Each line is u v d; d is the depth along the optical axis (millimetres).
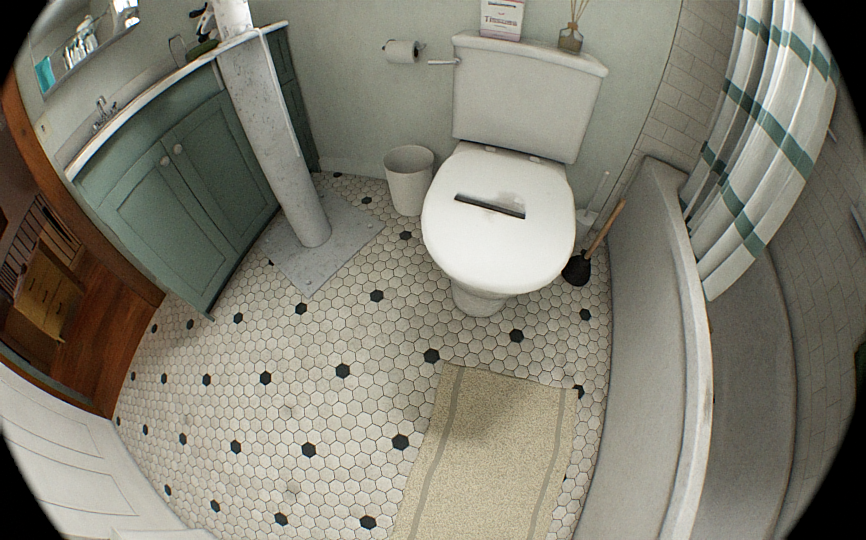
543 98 652
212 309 989
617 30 503
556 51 543
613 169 915
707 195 521
